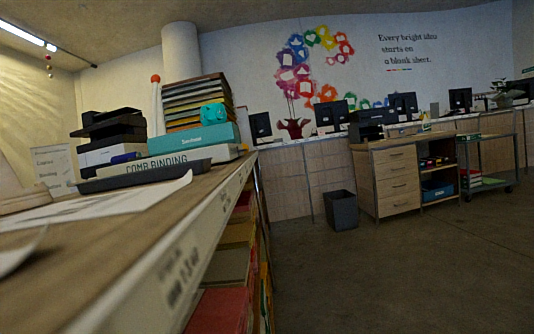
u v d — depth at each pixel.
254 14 5.283
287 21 5.742
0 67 4.001
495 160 2.530
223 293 0.533
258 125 2.822
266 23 5.749
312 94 5.898
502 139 2.508
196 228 0.163
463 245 1.397
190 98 1.558
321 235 2.227
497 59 5.766
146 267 0.085
